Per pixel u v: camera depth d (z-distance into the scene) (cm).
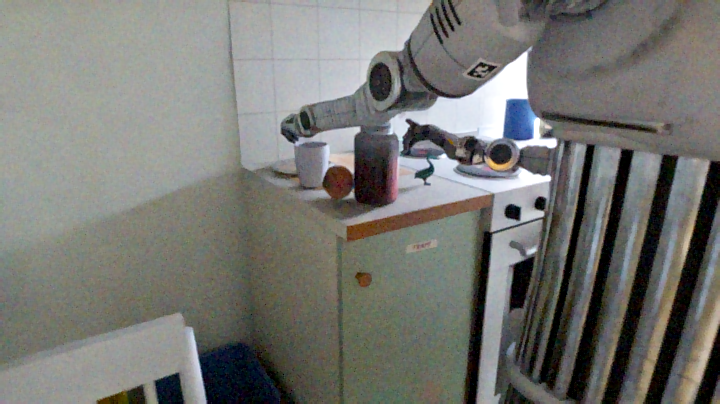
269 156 133.8
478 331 116.3
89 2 101.0
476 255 108.8
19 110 99.1
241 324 144.0
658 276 51.7
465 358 117.3
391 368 102.3
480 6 46.6
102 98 107.2
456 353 114.6
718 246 46.9
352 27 138.0
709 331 49.1
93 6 101.6
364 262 89.6
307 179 105.1
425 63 55.2
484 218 106.1
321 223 90.7
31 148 102.0
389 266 93.7
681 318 52.7
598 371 59.6
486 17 46.7
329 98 139.9
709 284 48.2
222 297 137.9
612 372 60.3
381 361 99.8
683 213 48.6
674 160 50.1
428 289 102.3
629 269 54.0
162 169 118.8
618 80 48.3
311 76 134.7
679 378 52.3
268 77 127.5
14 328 109.3
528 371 69.0
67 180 107.5
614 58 49.0
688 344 50.8
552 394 65.8
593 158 54.8
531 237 113.8
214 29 117.0
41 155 103.4
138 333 53.9
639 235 52.4
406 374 105.8
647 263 54.3
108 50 105.3
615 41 48.6
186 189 123.6
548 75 54.7
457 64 52.1
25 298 108.9
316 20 131.0
